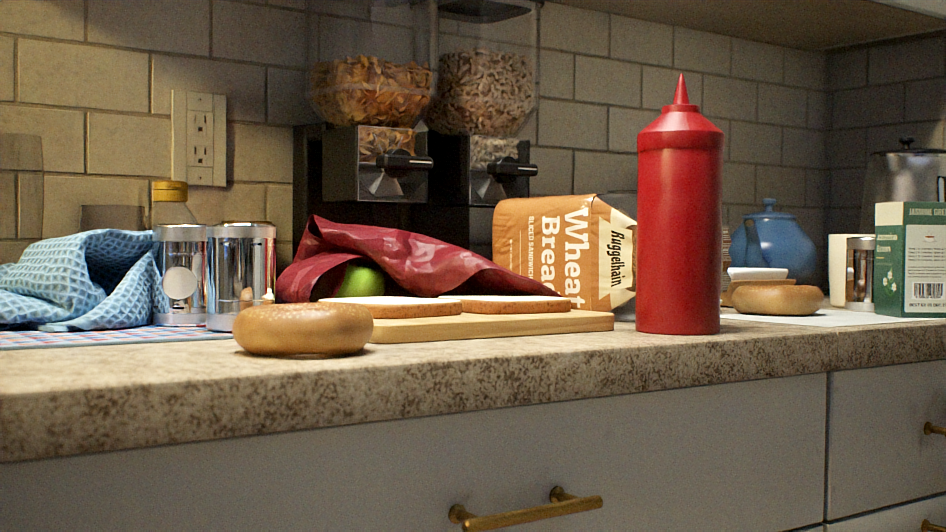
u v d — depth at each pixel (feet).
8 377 1.968
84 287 2.893
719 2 5.164
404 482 2.323
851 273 4.139
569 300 3.188
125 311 2.916
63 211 3.832
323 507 2.203
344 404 2.190
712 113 5.932
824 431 3.253
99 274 3.162
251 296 2.834
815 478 3.234
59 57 3.804
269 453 2.124
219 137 4.162
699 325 3.004
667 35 5.691
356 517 2.252
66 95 3.824
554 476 2.589
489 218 5.008
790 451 3.154
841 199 6.484
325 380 2.161
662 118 3.058
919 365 3.552
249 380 2.061
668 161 2.995
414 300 3.061
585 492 2.654
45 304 2.870
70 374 2.020
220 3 4.163
